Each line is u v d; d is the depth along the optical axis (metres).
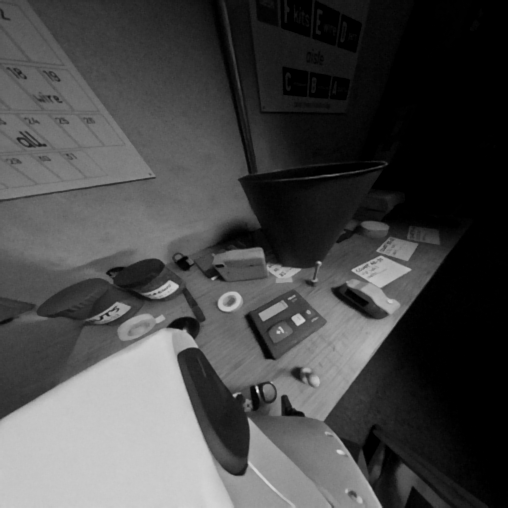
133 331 0.271
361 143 0.696
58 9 0.186
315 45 0.357
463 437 0.548
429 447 0.538
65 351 0.479
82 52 0.210
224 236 0.565
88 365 0.246
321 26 0.342
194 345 0.051
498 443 0.529
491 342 0.779
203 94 0.304
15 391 0.465
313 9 0.317
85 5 0.193
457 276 1.156
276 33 0.307
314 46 0.357
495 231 1.591
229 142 0.383
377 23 0.412
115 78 0.237
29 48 0.188
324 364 0.211
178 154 0.339
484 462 0.502
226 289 0.357
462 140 0.843
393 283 0.316
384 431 0.529
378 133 0.662
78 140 0.250
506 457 0.505
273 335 0.224
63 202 0.285
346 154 0.682
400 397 0.650
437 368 0.717
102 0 0.197
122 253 0.399
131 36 0.223
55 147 0.242
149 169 0.324
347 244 0.460
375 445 0.555
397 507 0.401
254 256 0.294
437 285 1.108
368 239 0.471
